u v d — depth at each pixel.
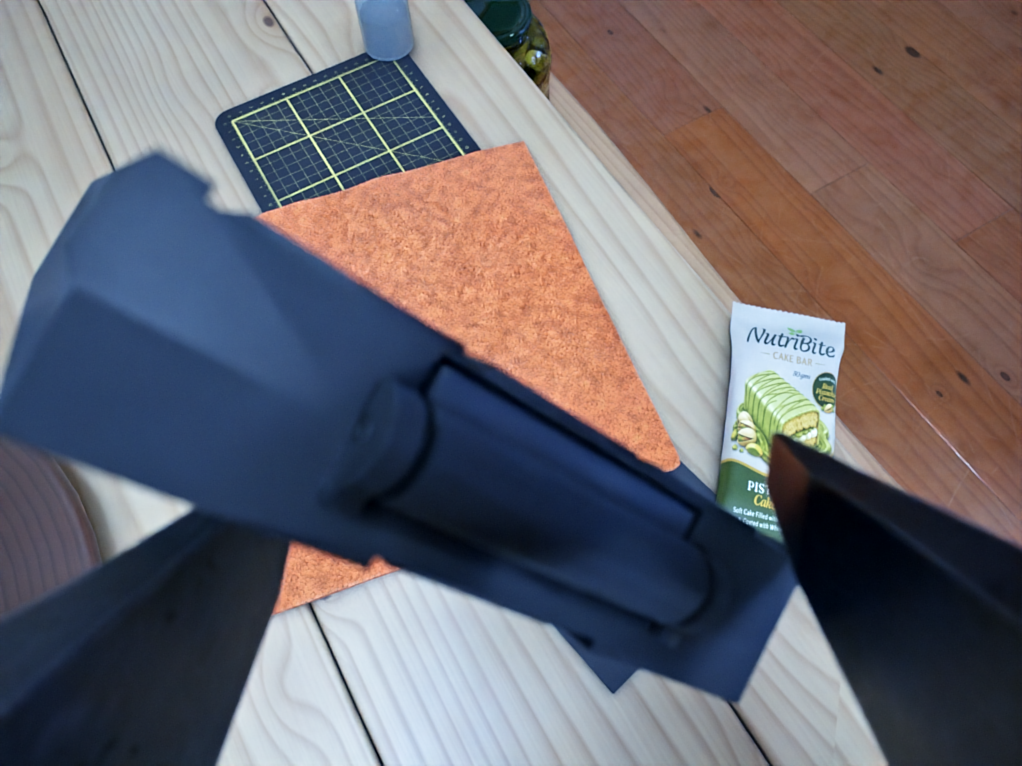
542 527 0.071
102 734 0.071
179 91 0.634
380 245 0.547
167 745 0.081
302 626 0.435
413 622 0.434
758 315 0.504
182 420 0.058
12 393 0.052
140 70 0.647
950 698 0.073
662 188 1.531
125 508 0.469
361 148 0.596
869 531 0.084
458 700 0.415
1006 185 1.512
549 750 0.402
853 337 1.364
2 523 0.428
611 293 0.532
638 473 0.089
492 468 0.067
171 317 0.056
